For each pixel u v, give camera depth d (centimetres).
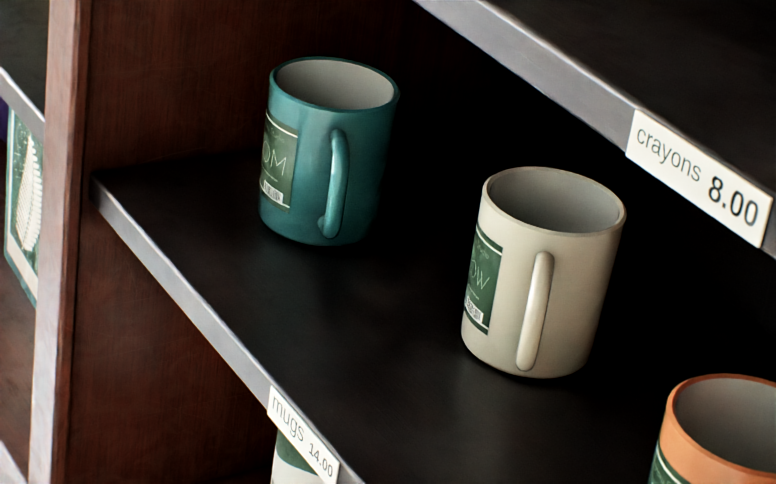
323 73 107.9
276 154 103.8
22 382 137.4
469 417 91.7
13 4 133.1
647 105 62.8
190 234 105.0
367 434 89.0
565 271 92.0
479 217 94.6
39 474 122.4
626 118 63.5
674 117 62.1
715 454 82.6
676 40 69.1
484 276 94.3
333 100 108.8
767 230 58.0
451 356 96.8
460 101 124.9
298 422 89.9
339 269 103.8
